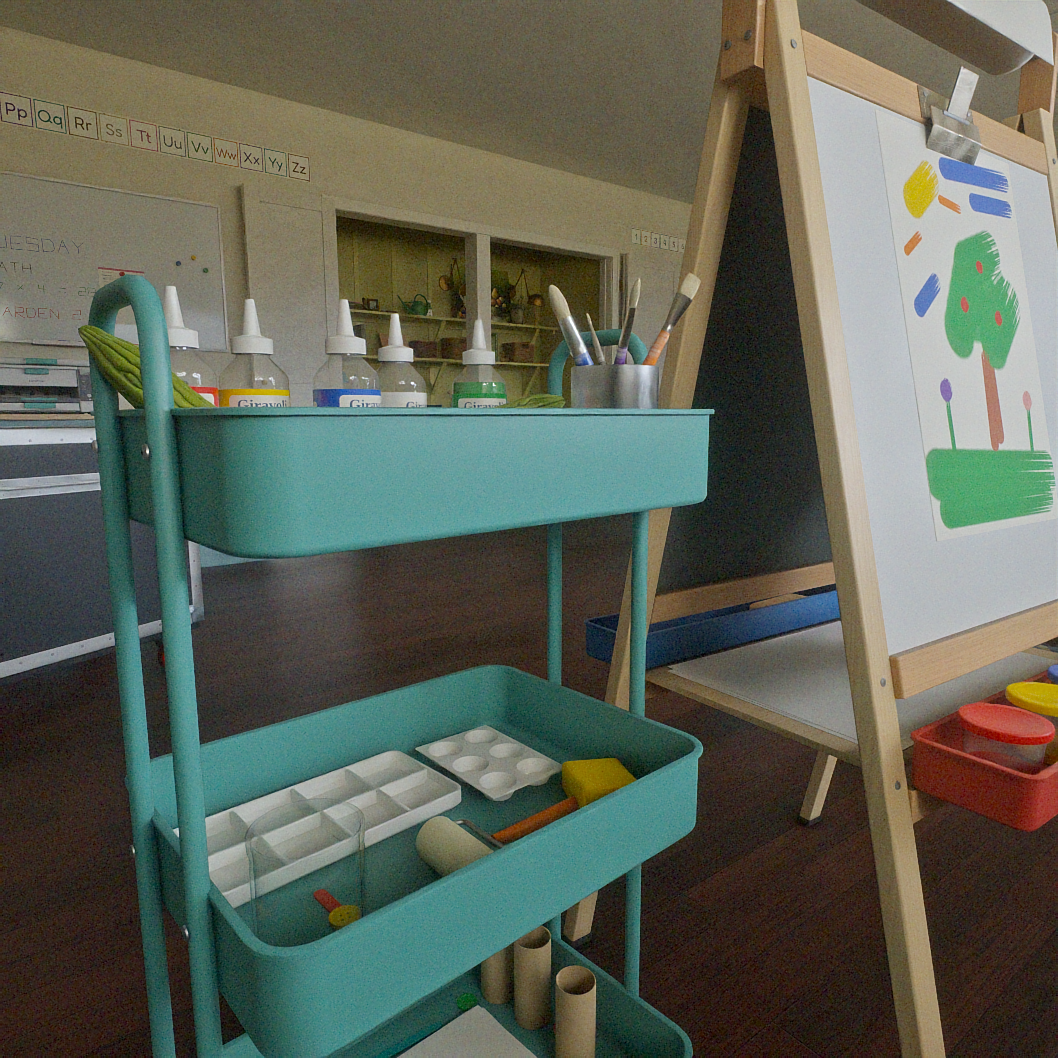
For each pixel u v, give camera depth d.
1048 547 0.916
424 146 4.881
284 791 0.711
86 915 1.188
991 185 0.920
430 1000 0.877
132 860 1.334
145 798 0.550
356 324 5.715
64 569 1.925
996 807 0.632
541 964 0.825
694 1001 1.009
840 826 1.437
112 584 0.523
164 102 3.940
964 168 0.883
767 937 1.132
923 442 0.772
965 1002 1.006
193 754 0.451
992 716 0.693
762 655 1.047
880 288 0.755
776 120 0.702
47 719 1.958
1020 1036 0.951
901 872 0.673
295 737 0.734
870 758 0.682
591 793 0.661
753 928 1.152
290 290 4.367
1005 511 0.859
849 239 0.731
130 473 0.513
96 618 2.010
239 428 0.374
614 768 0.719
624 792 0.591
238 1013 0.459
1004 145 0.947
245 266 4.287
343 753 0.773
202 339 4.182
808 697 0.891
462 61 3.859
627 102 4.372
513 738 0.864
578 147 5.103
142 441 0.483
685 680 0.955
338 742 0.767
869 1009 0.995
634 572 0.723
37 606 1.872
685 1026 0.968
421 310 5.855
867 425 0.718
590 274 6.227
